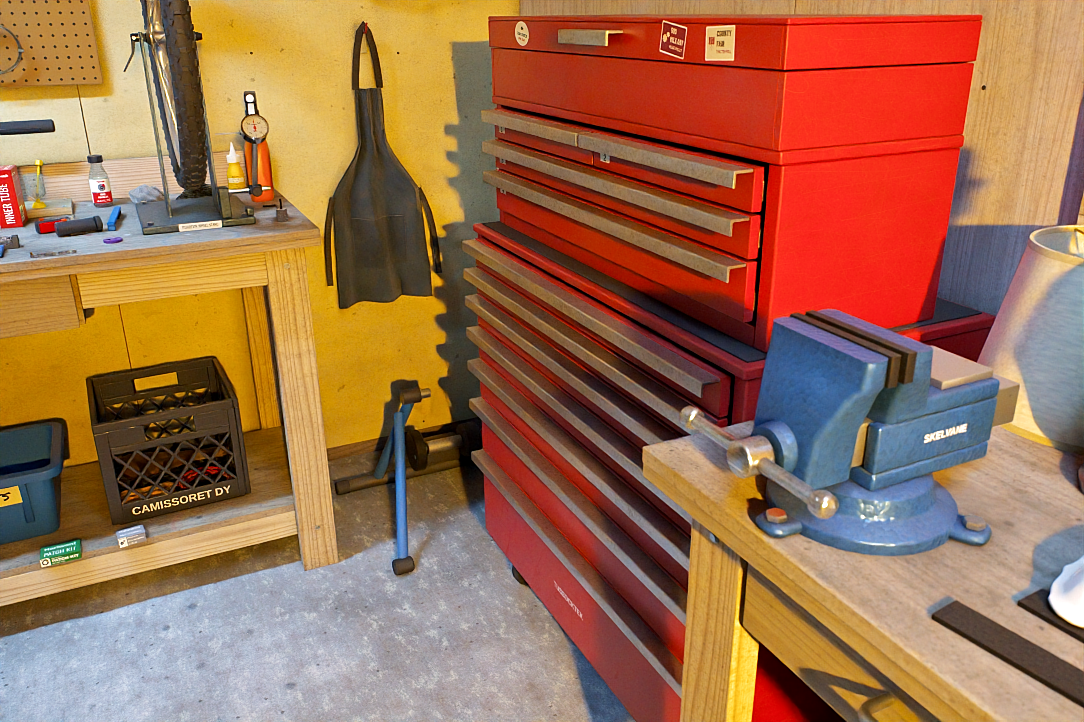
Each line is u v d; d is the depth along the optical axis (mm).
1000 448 972
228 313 2576
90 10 2191
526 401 1791
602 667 1685
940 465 831
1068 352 957
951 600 725
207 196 2314
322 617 2131
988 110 1313
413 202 2647
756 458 762
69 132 2256
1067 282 957
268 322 2587
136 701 1877
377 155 2583
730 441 796
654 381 1334
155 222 1982
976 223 1364
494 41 1779
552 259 1648
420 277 2737
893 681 691
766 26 1064
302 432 2179
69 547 2063
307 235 1979
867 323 809
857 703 807
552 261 1646
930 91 1163
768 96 1087
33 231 1991
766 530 812
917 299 1281
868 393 731
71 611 2162
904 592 735
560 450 1619
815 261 1171
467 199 2784
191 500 2237
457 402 3004
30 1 2112
